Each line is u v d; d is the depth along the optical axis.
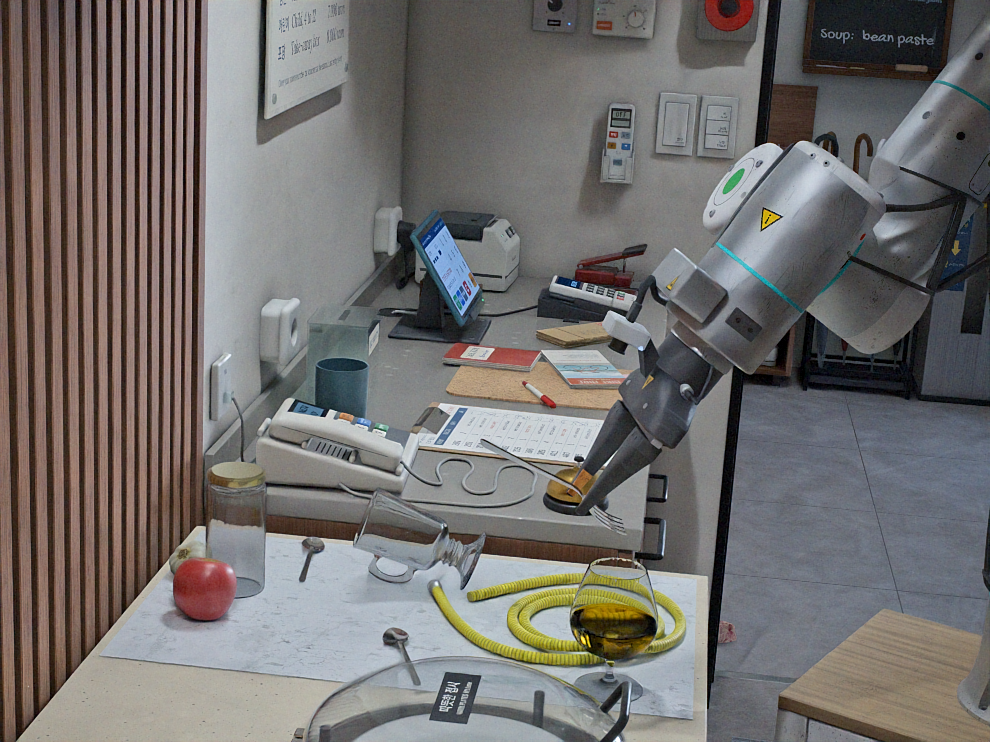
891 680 1.849
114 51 1.724
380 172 3.255
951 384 6.183
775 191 1.474
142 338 1.895
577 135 3.436
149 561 2.001
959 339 6.138
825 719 1.776
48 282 1.606
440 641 1.874
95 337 1.752
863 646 1.930
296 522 2.190
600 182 3.455
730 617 4.211
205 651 1.817
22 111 1.502
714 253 1.495
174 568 1.990
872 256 1.573
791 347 6.204
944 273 6.082
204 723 1.665
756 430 5.735
